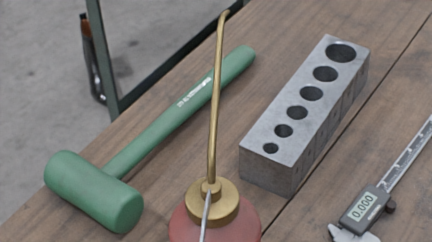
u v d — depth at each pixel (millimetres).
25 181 1905
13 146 2012
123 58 2300
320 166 729
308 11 942
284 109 717
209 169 528
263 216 684
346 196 697
